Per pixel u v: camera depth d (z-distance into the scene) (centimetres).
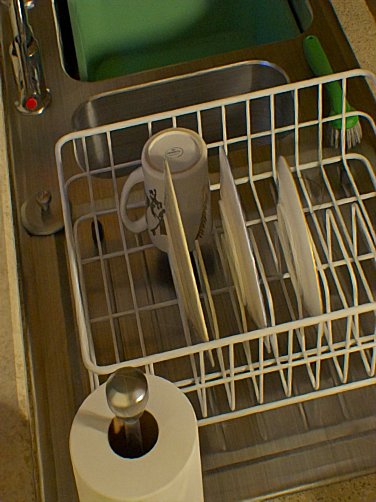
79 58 158.0
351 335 114.0
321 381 110.6
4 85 147.6
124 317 118.9
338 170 130.5
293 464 103.7
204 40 180.6
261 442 106.5
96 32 176.1
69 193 131.9
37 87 136.2
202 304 119.0
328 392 106.3
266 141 151.4
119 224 124.8
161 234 119.5
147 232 122.9
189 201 116.3
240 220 98.3
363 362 111.6
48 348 116.2
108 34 177.3
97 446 77.8
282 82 144.2
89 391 112.8
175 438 77.6
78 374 114.1
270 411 108.8
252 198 129.1
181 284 101.9
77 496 103.8
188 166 115.3
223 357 113.9
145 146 117.8
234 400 104.5
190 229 118.6
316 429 106.8
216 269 122.2
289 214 103.7
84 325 108.0
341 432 106.3
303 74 142.4
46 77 147.6
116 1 174.7
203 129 149.7
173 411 79.1
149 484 75.3
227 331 116.1
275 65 144.4
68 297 121.4
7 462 88.6
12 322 98.6
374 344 102.9
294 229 102.8
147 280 121.8
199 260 109.1
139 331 113.9
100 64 178.5
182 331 116.8
